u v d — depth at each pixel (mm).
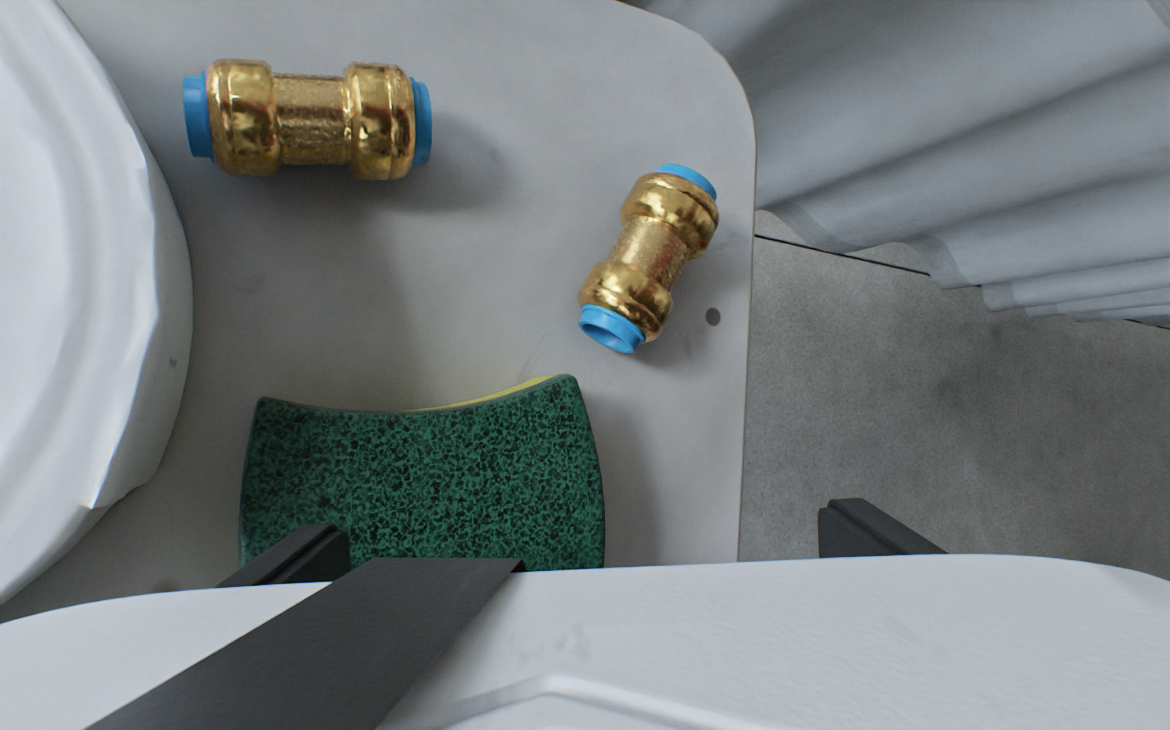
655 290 198
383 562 57
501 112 213
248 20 185
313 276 187
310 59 191
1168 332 1696
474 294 205
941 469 1323
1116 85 650
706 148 244
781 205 1075
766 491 1148
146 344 124
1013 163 792
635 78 234
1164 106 647
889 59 639
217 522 173
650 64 237
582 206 222
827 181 849
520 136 215
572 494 184
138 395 123
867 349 1267
